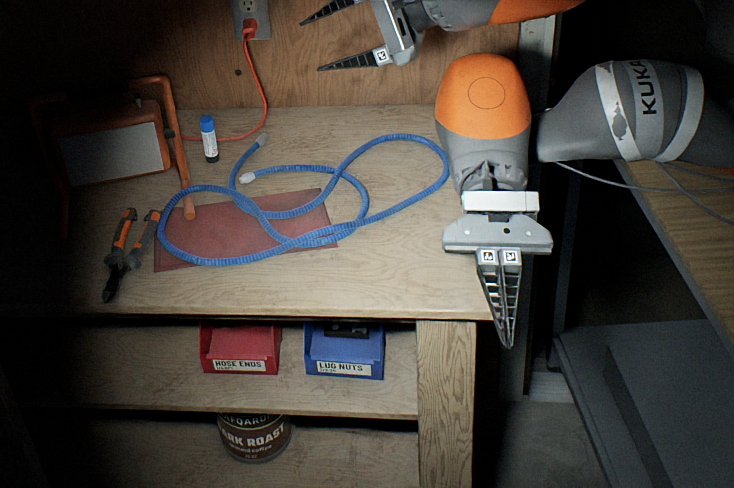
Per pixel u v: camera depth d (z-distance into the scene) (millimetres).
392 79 1674
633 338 2097
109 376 1644
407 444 1765
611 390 1979
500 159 1132
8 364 1699
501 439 2080
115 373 1648
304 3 1603
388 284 1305
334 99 1717
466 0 1065
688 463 1726
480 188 1139
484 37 1598
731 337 1218
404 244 1370
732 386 1854
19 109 1830
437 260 1334
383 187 1490
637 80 1144
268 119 1698
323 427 1818
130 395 1603
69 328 1756
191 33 1670
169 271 1380
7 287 1395
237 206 1489
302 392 1564
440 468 1511
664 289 2398
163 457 1804
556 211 2692
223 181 1553
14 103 1822
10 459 1660
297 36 1645
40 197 1577
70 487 1774
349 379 1576
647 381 1883
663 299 2370
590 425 1940
